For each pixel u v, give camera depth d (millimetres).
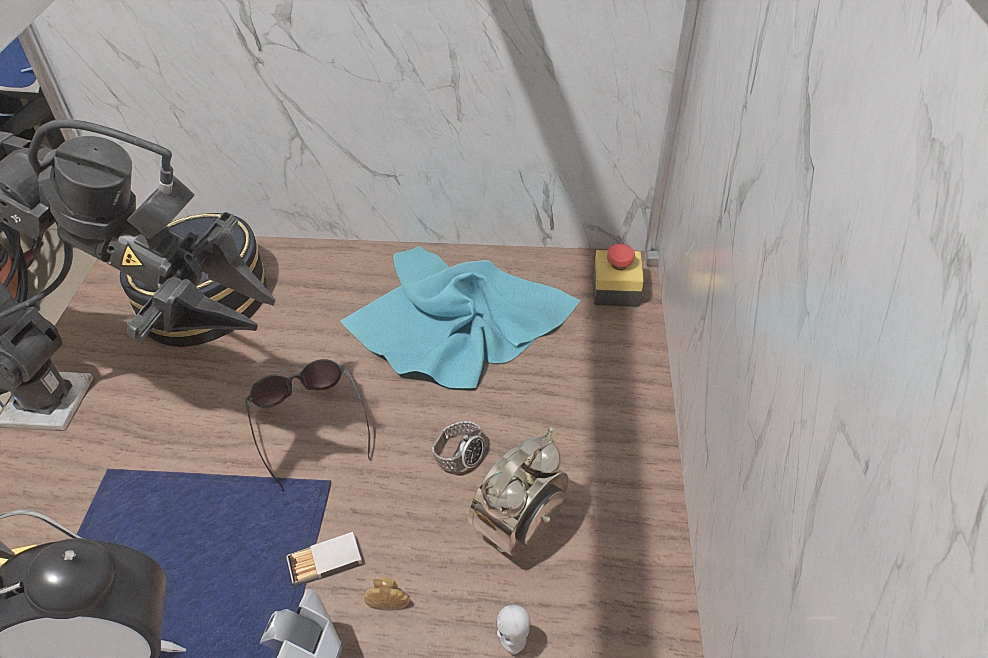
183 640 849
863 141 476
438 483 987
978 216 348
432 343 1152
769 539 627
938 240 382
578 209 1243
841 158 510
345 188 1246
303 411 1069
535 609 873
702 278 922
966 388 352
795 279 591
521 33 1043
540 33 1041
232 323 776
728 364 782
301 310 1205
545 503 858
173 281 739
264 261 1285
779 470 609
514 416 1059
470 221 1275
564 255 1287
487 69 1083
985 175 344
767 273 663
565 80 1087
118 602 524
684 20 1008
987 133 344
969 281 353
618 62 1063
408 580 898
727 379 784
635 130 1135
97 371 1124
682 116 1092
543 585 892
